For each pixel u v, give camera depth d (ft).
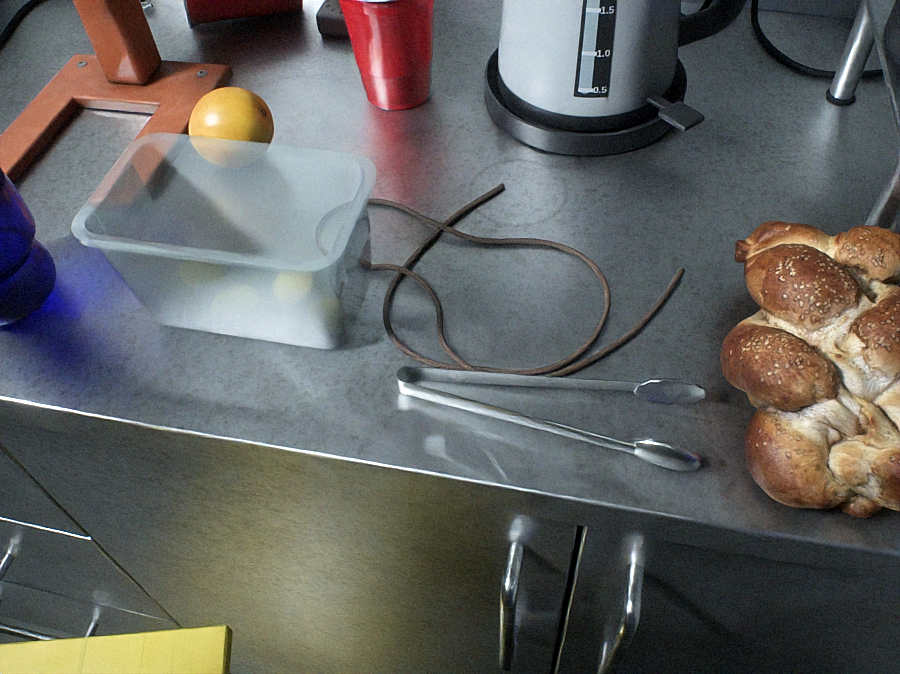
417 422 1.625
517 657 2.515
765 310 1.646
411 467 1.559
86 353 1.765
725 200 2.022
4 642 4.250
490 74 2.292
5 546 2.799
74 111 2.349
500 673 2.709
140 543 2.395
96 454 1.904
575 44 1.948
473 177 2.109
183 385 1.702
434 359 1.726
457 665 2.741
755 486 1.512
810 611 1.768
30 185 2.145
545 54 2.001
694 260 1.892
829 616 1.770
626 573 1.759
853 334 1.493
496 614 2.224
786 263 1.579
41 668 1.559
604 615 2.052
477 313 1.807
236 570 2.403
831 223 1.959
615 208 2.016
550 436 1.594
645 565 1.750
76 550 2.619
